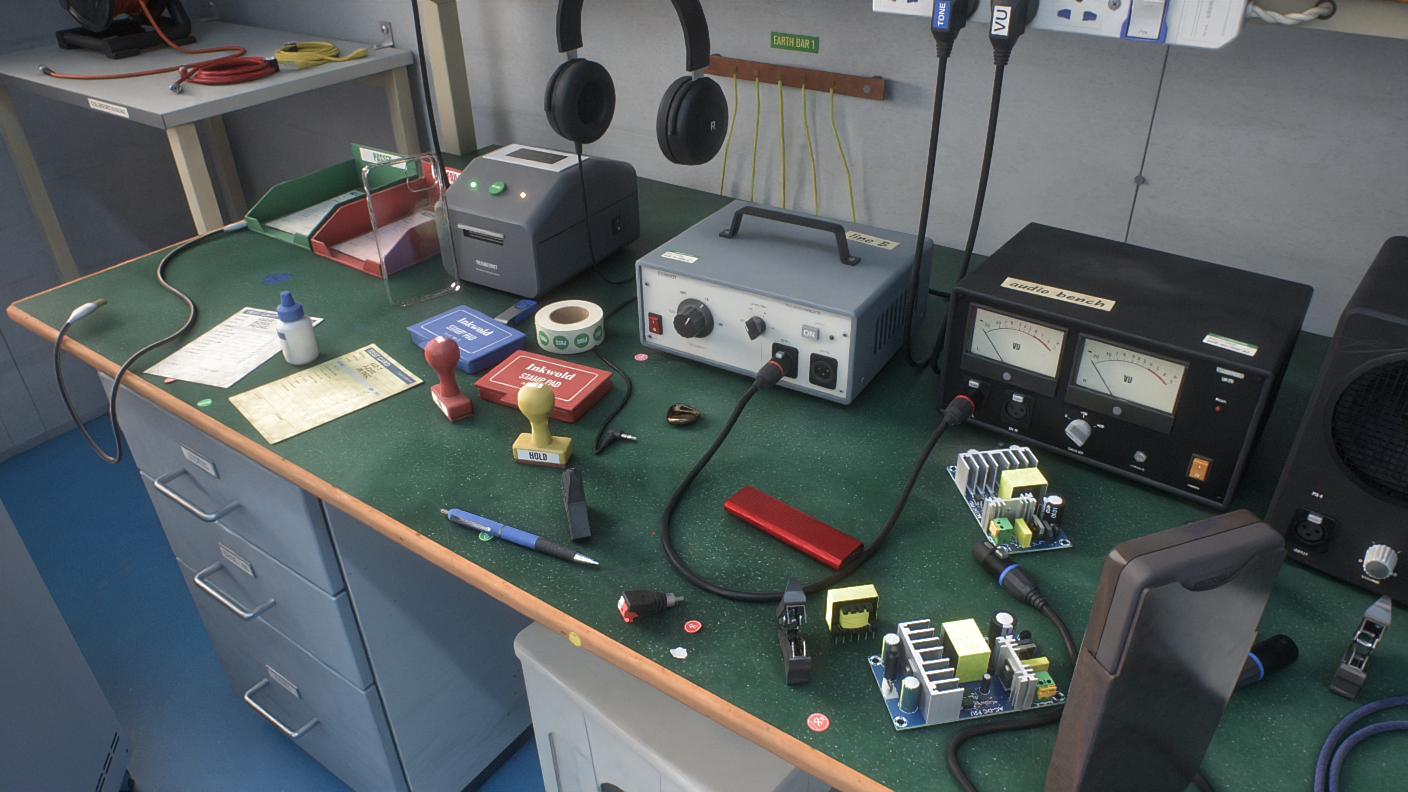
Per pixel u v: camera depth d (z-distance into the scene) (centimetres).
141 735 139.7
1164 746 46.3
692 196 131.1
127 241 209.7
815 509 72.6
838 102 120.1
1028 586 62.7
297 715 125.3
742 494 72.0
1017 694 55.0
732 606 64.0
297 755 136.6
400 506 73.8
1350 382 58.0
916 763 53.1
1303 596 63.5
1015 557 67.5
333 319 101.3
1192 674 43.5
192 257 116.6
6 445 200.8
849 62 116.8
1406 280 59.1
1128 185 104.1
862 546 67.4
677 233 119.9
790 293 81.4
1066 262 78.8
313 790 131.6
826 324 80.5
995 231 115.7
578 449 79.9
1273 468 75.8
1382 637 60.2
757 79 122.4
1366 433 60.0
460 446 80.6
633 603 61.8
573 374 87.1
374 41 167.0
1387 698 56.0
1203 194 99.9
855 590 60.5
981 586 65.1
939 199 118.1
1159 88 98.0
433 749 118.6
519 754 136.4
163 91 140.8
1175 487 71.4
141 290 108.7
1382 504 59.8
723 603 64.2
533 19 143.3
